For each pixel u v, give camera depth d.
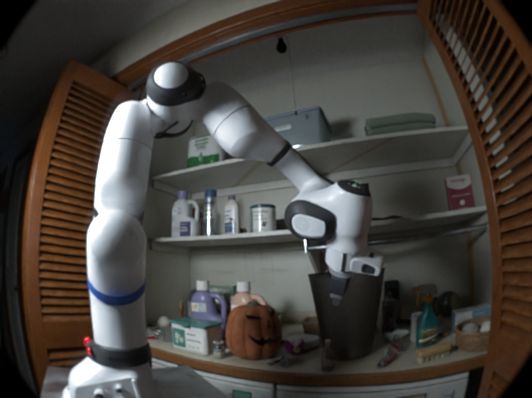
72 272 0.763
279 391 0.691
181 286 1.633
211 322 0.948
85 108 0.937
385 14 0.735
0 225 1.682
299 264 1.496
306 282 1.460
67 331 0.664
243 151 0.565
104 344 0.366
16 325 1.249
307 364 0.750
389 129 1.091
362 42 1.364
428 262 1.233
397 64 1.504
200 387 0.509
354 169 1.461
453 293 0.991
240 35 0.872
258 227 1.229
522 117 0.314
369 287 0.784
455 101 1.068
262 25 0.833
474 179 1.011
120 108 0.486
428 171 1.325
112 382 0.334
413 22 1.129
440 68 1.143
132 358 0.376
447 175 1.277
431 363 0.563
